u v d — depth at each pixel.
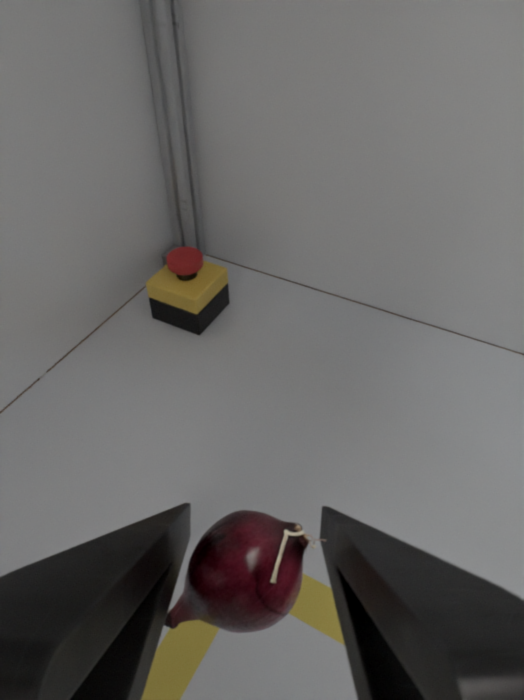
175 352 0.582
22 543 0.423
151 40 0.527
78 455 0.484
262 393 0.538
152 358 0.575
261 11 0.487
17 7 0.403
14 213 0.461
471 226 0.517
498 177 0.477
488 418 0.513
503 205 0.490
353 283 0.630
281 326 0.613
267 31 0.496
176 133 0.583
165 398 0.533
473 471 0.469
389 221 0.557
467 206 0.507
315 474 0.468
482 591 0.084
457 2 0.412
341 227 0.590
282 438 0.497
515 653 0.066
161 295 0.587
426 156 0.496
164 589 0.116
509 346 0.580
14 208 0.459
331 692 0.347
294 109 0.531
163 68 0.540
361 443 0.492
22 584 0.081
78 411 0.522
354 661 0.106
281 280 0.678
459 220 0.519
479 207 0.502
